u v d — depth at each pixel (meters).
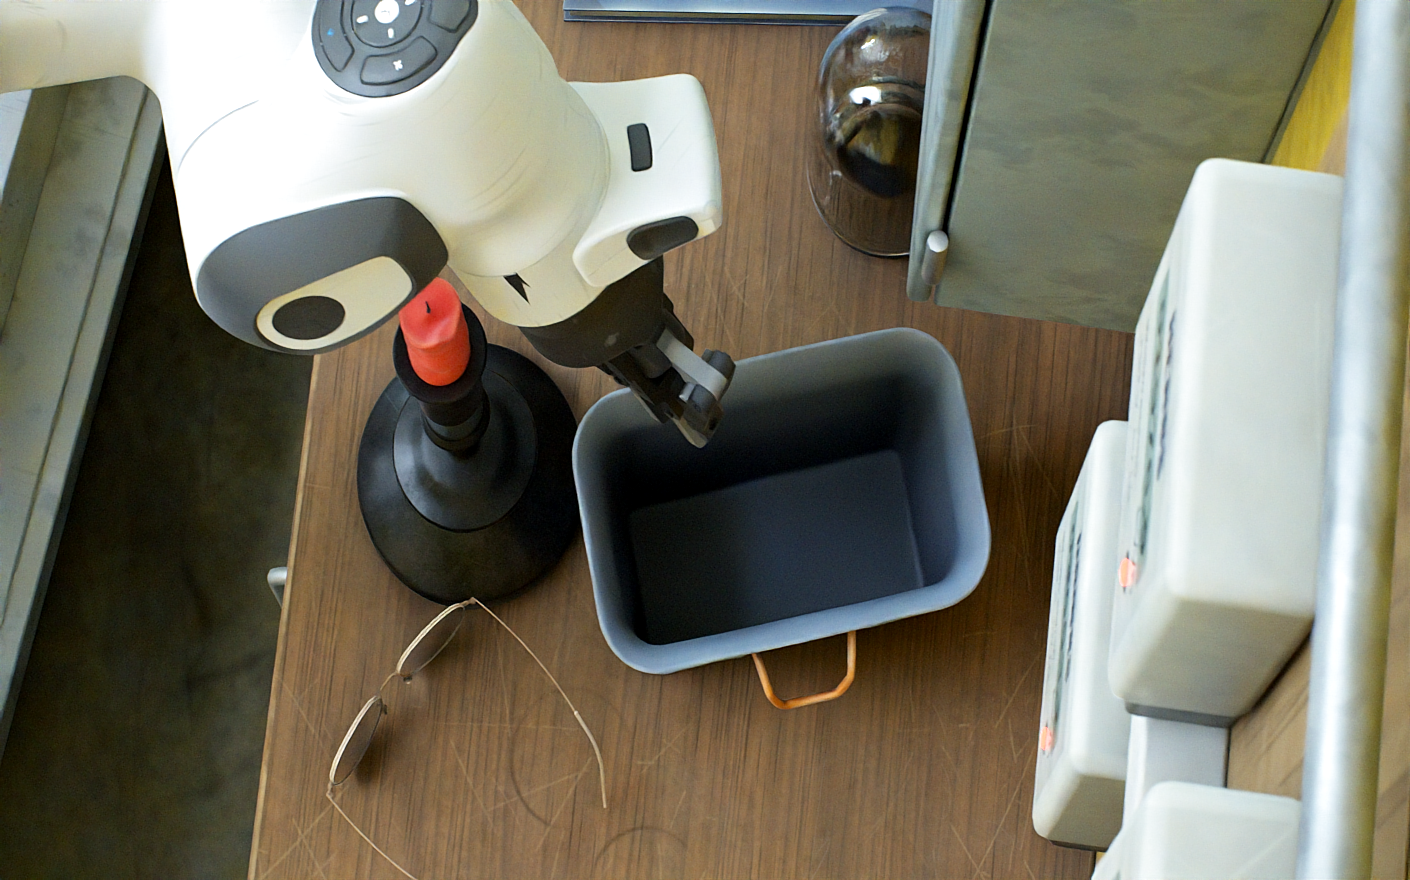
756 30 2.052
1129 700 1.231
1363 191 0.969
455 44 1.459
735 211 2.030
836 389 1.886
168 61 1.554
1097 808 1.439
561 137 1.532
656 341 1.650
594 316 1.611
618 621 1.847
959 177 1.552
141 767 2.772
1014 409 2.006
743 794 1.962
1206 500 1.083
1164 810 1.064
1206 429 1.088
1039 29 1.377
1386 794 0.994
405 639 1.980
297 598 1.985
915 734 1.968
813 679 1.975
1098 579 1.385
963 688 1.973
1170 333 1.129
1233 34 1.353
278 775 1.964
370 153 1.477
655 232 1.570
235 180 1.502
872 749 1.966
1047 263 1.643
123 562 2.806
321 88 1.468
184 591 2.801
